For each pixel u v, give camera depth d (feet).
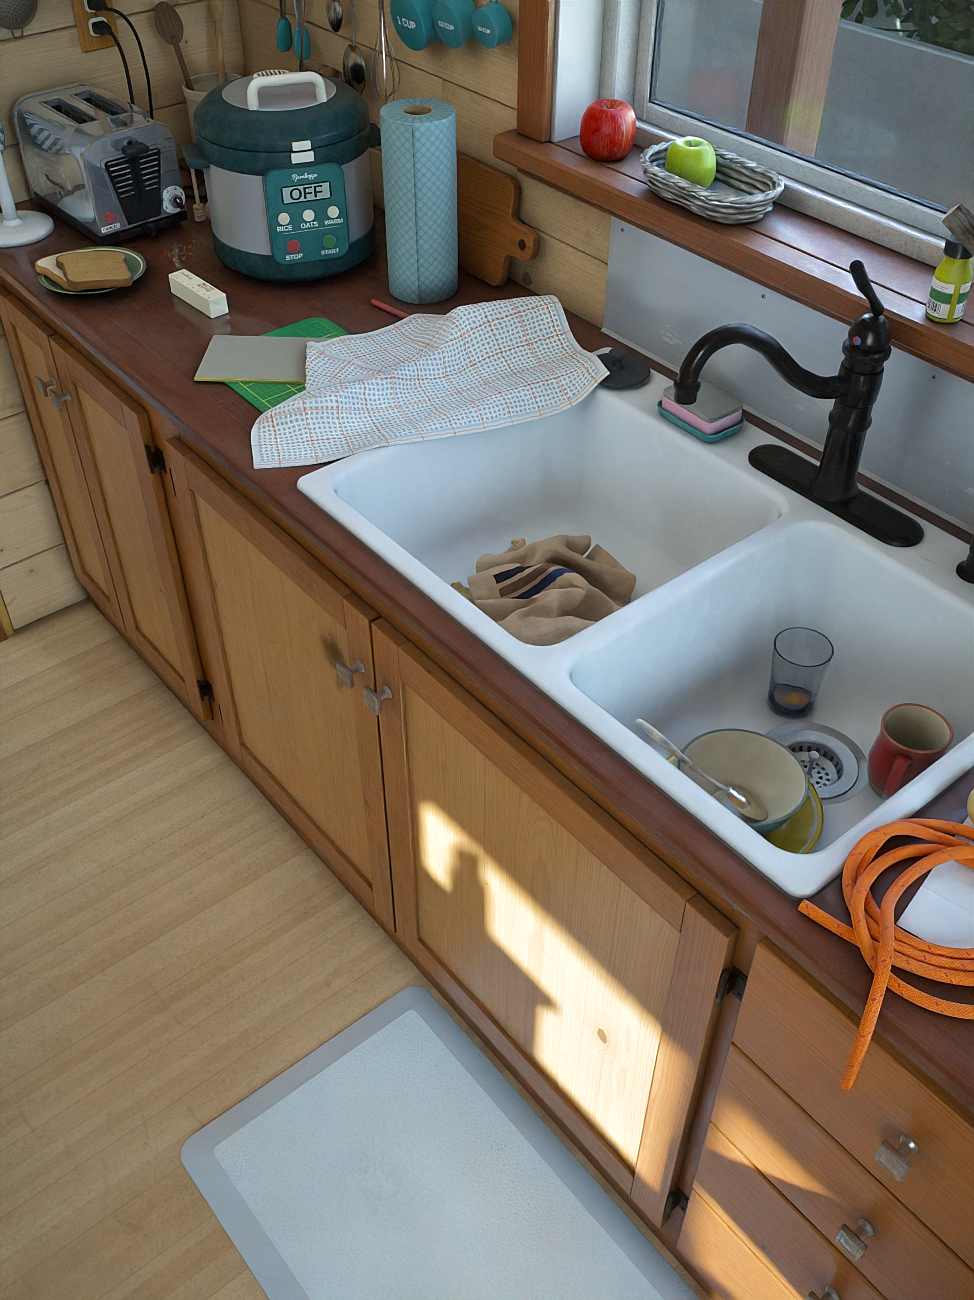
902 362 4.817
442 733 5.071
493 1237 5.742
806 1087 3.969
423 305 6.331
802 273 4.834
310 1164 5.998
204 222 7.090
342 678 5.345
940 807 3.841
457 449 5.528
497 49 5.877
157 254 6.776
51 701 8.419
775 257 4.925
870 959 3.377
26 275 6.584
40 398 7.669
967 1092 3.165
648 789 3.895
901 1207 3.837
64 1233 5.788
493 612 5.271
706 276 5.436
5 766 7.976
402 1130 6.126
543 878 4.908
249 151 5.967
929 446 4.889
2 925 7.066
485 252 6.432
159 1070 6.401
